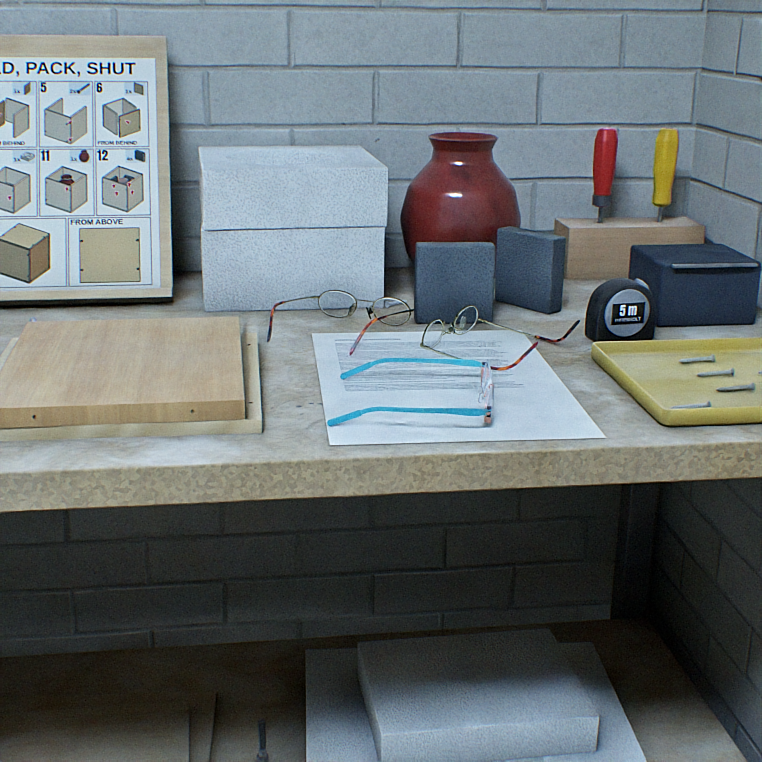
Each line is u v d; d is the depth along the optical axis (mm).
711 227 1553
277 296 1355
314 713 1415
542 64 1537
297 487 929
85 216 1379
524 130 1562
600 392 1089
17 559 1660
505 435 975
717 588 1571
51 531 1653
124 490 909
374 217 1344
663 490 1757
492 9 1505
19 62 1400
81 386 995
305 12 1473
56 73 1404
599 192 1530
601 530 1780
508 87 1540
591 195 1605
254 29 1471
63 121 1395
